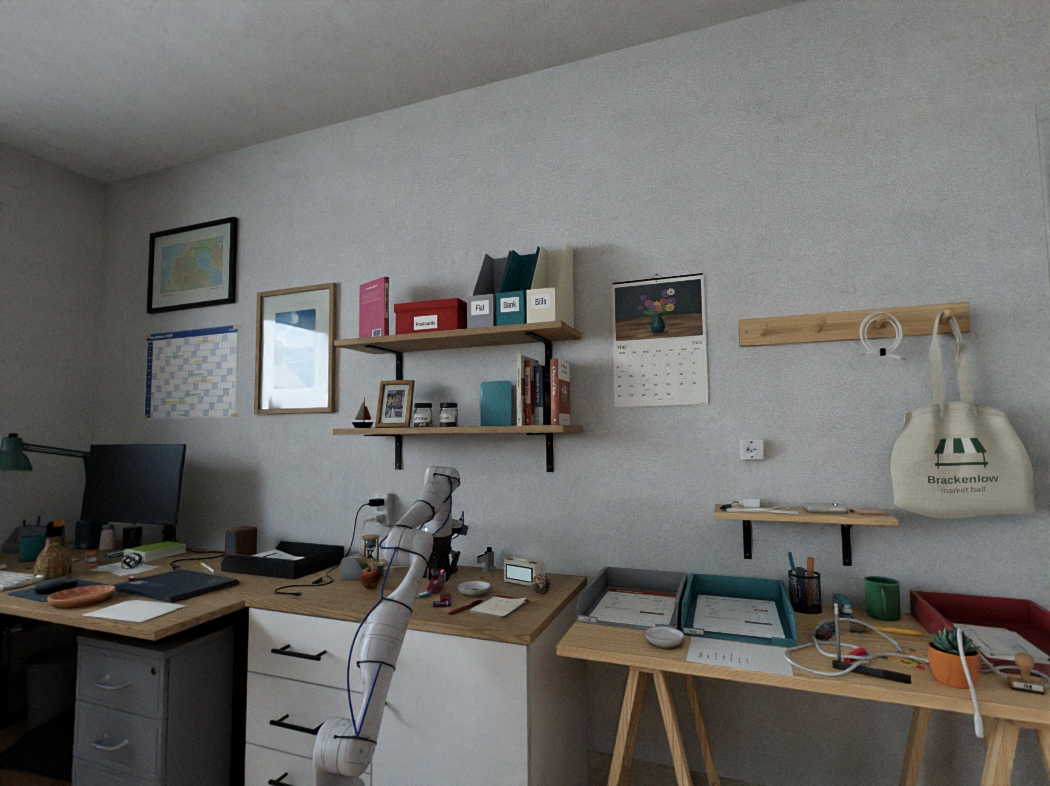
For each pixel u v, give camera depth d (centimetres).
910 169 154.0
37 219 253.7
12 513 241.0
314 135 233.5
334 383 220.6
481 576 178.0
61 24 172.9
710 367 169.8
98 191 278.9
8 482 240.1
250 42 181.7
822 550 155.8
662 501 172.5
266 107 217.8
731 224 170.3
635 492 175.6
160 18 170.8
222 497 239.3
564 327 166.2
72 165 262.6
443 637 135.2
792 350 161.9
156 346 260.3
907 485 142.4
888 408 152.2
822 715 153.3
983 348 145.4
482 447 196.0
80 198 271.0
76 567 205.4
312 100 213.5
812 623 137.7
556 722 145.8
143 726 155.2
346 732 105.0
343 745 103.2
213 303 245.7
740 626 134.3
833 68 162.7
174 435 252.4
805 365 160.4
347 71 196.7
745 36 172.4
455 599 154.4
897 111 156.0
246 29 175.8
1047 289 141.3
